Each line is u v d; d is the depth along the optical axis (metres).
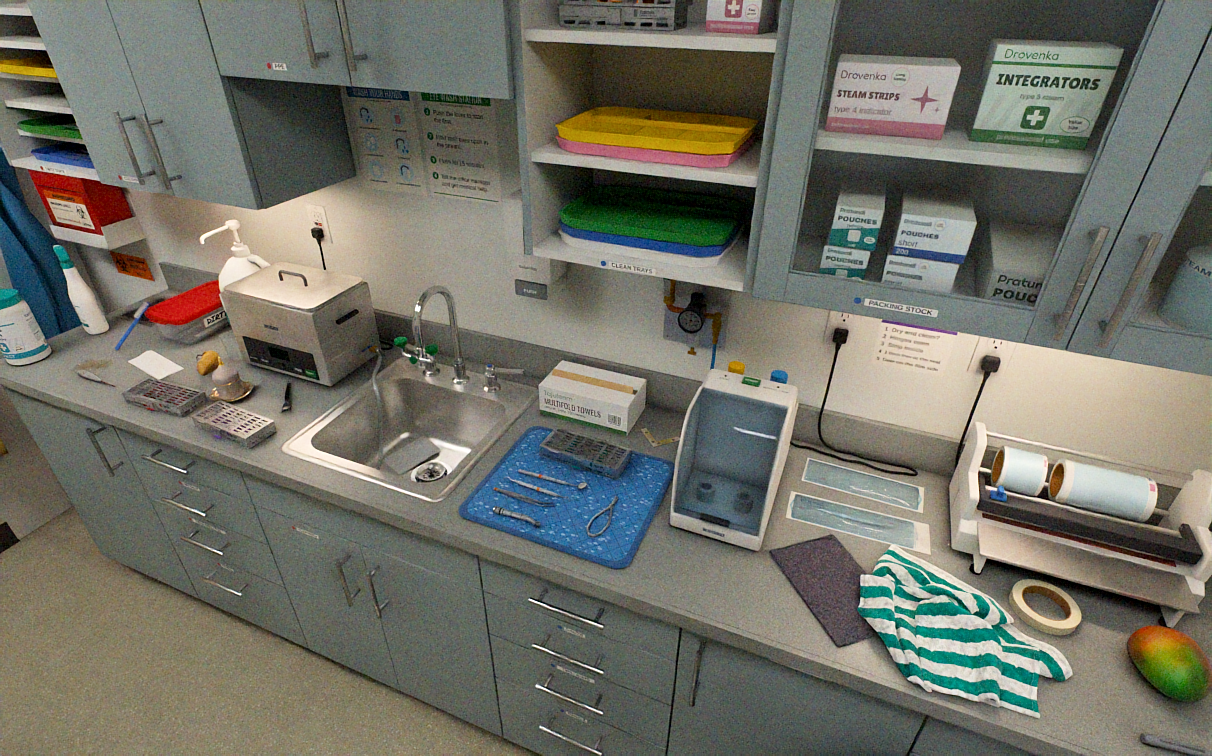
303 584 1.820
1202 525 1.194
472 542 1.340
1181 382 1.242
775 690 1.237
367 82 1.232
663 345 1.666
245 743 1.891
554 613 1.402
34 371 1.888
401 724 1.940
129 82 1.482
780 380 1.395
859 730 1.199
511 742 1.896
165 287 2.409
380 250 1.890
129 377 1.863
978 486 1.289
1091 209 0.881
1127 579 1.168
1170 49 0.771
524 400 1.769
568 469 1.524
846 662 1.110
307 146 1.612
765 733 1.317
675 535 1.355
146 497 1.950
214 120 1.436
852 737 1.217
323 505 1.561
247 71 1.332
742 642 1.162
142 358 1.948
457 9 1.092
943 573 1.266
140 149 1.580
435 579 1.527
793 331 1.505
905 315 1.050
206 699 2.003
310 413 1.717
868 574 1.270
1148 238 0.862
